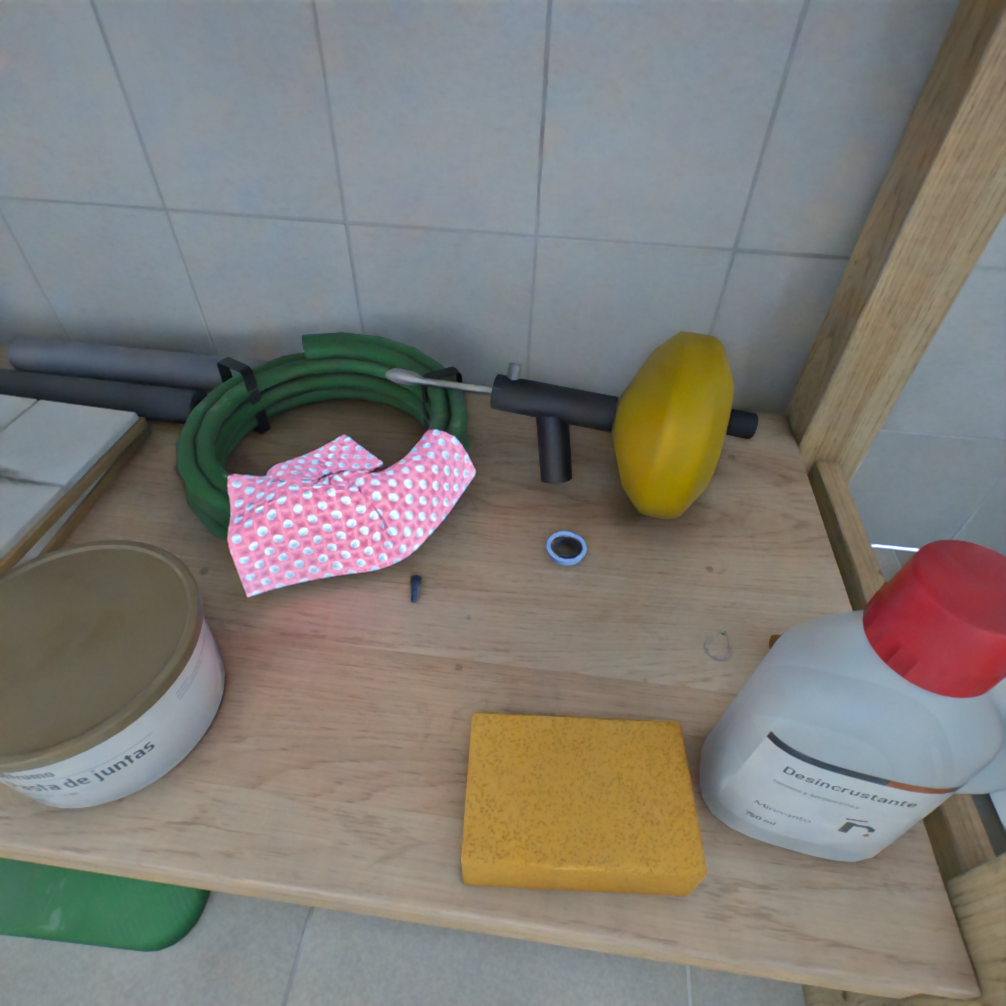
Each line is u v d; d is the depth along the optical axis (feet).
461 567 1.705
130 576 1.320
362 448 2.041
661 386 1.545
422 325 2.365
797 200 1.897
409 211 2.069
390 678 1.463
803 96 1.712
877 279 1.695
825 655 0.936
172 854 1.191
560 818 1.113
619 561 1.732
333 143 1.953
